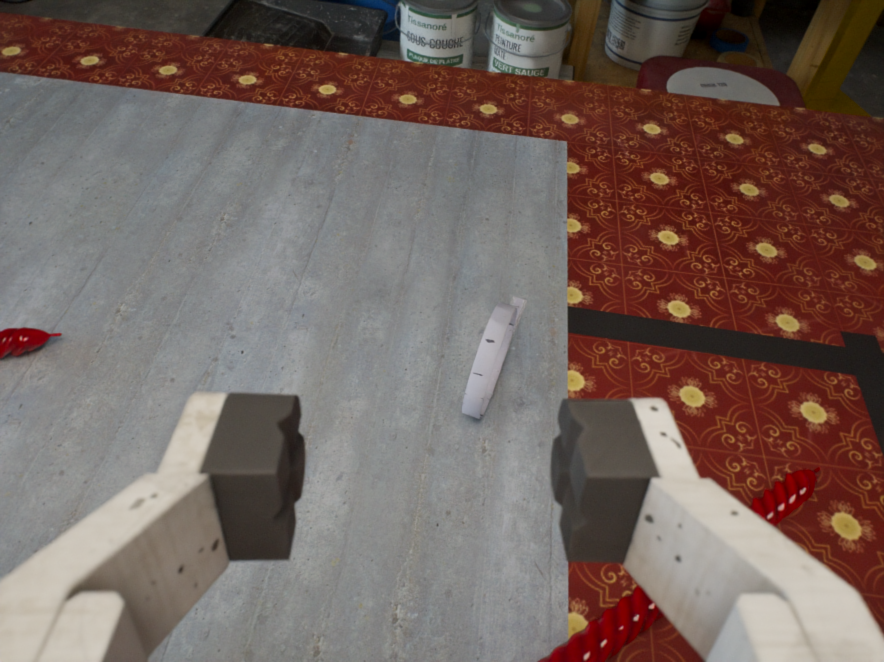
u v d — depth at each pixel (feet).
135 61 2.594
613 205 2.206
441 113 2.495
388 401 1.645
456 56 4.521
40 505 1.418
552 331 1.827
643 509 0.290
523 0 4.478
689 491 0.275
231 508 0.287
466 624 1.317
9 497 1.425
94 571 0.232
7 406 1.568
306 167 2.226
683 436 1.639
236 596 1.324
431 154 2.318
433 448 1.568
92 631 0.213
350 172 2.224
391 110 2.487
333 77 2.611
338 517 1.443
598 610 1.355
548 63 4.477
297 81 2.576
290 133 2.345
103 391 1.611
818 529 1.502
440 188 2.199
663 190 2.276
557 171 2.301
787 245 2.131
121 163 2.177
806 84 5.121
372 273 1.926
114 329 1.735
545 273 1.972
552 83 2.688
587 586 1.385
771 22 9.485
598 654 1.238
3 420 1.543
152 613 0.267
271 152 2.267
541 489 1.517
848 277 2.052
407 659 1.269
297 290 1.865
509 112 2.530
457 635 1.303
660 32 5.236
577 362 1.768
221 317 1.784
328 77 2.609
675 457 0.291
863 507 1.545
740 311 1.928
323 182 2.181
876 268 2.087
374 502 1.471
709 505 0.269
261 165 2.217
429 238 2.038
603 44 5.789
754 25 6.222
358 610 1.321
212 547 0.290
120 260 1.896
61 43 2.646
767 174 2.376
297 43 4.706
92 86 2.456
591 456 0.290
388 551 1.402
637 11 5.183
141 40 2.700
